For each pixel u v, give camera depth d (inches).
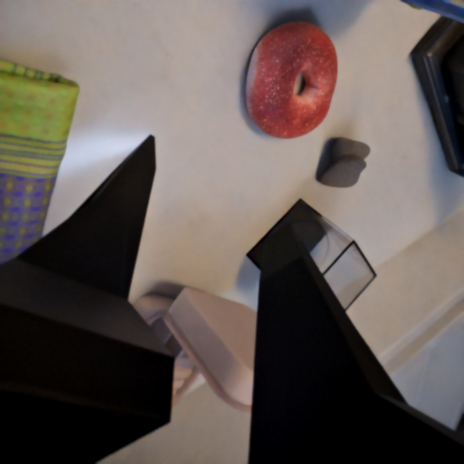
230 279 15.98
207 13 10.95
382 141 18.22
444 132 20.17
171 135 11.83
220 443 16.61
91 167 10.81
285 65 11.82
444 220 25.72
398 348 21.11
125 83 10.43
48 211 10.61
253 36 12.08
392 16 15.26
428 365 36.43
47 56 9.15
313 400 4.17
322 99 13.70
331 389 4.09
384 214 21.02
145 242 12.84
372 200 19.77
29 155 9.24
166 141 11.81
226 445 16.63
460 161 22.02
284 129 13.06
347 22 14.05
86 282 2.31
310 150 15.64
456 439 3.41
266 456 4.24
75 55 9.48
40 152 9.29
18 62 8.87
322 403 4.09
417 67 17.15
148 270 13.38
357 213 19.45
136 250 2.82
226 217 14.47
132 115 10.89
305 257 5.02
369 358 4.29
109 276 2.47
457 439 3.43
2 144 8.88
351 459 3.71
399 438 3.54
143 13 9.98
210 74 11.76
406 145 19.54
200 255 14.49
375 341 20.48
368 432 3.72
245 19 11.69
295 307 4.76
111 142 10.85
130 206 3.13
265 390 4.56
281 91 12.12
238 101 12.72
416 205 22.71
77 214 2.65
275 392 4.48
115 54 9.99
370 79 16.00
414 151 20.20
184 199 13.05
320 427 4.01
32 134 8.95
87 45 9.54
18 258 2.10
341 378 4.07
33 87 8.45
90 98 10.07
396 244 23.24
